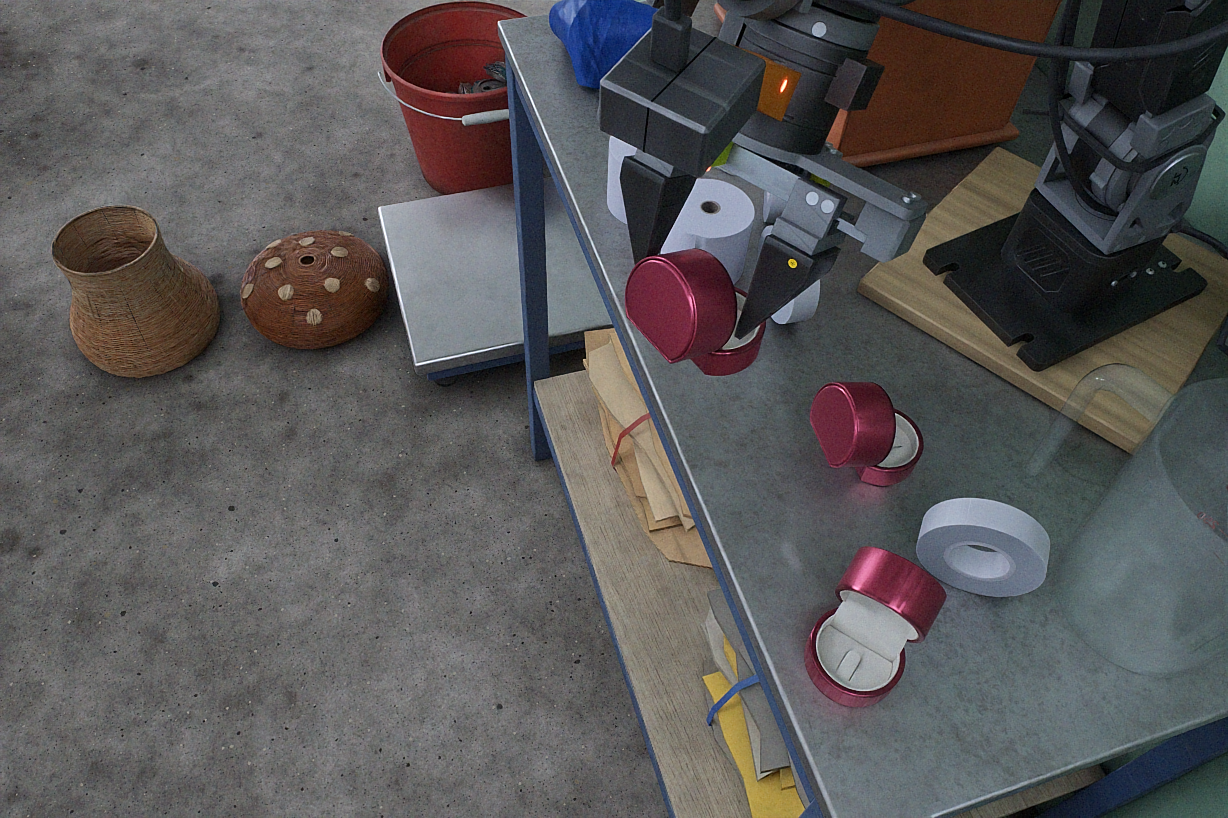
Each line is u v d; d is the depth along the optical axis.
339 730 1.243
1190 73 0.517
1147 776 0.930
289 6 2.291
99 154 1.931
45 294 1.691
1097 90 0.573
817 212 0.416
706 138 0.297
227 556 1.391
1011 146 0.829
